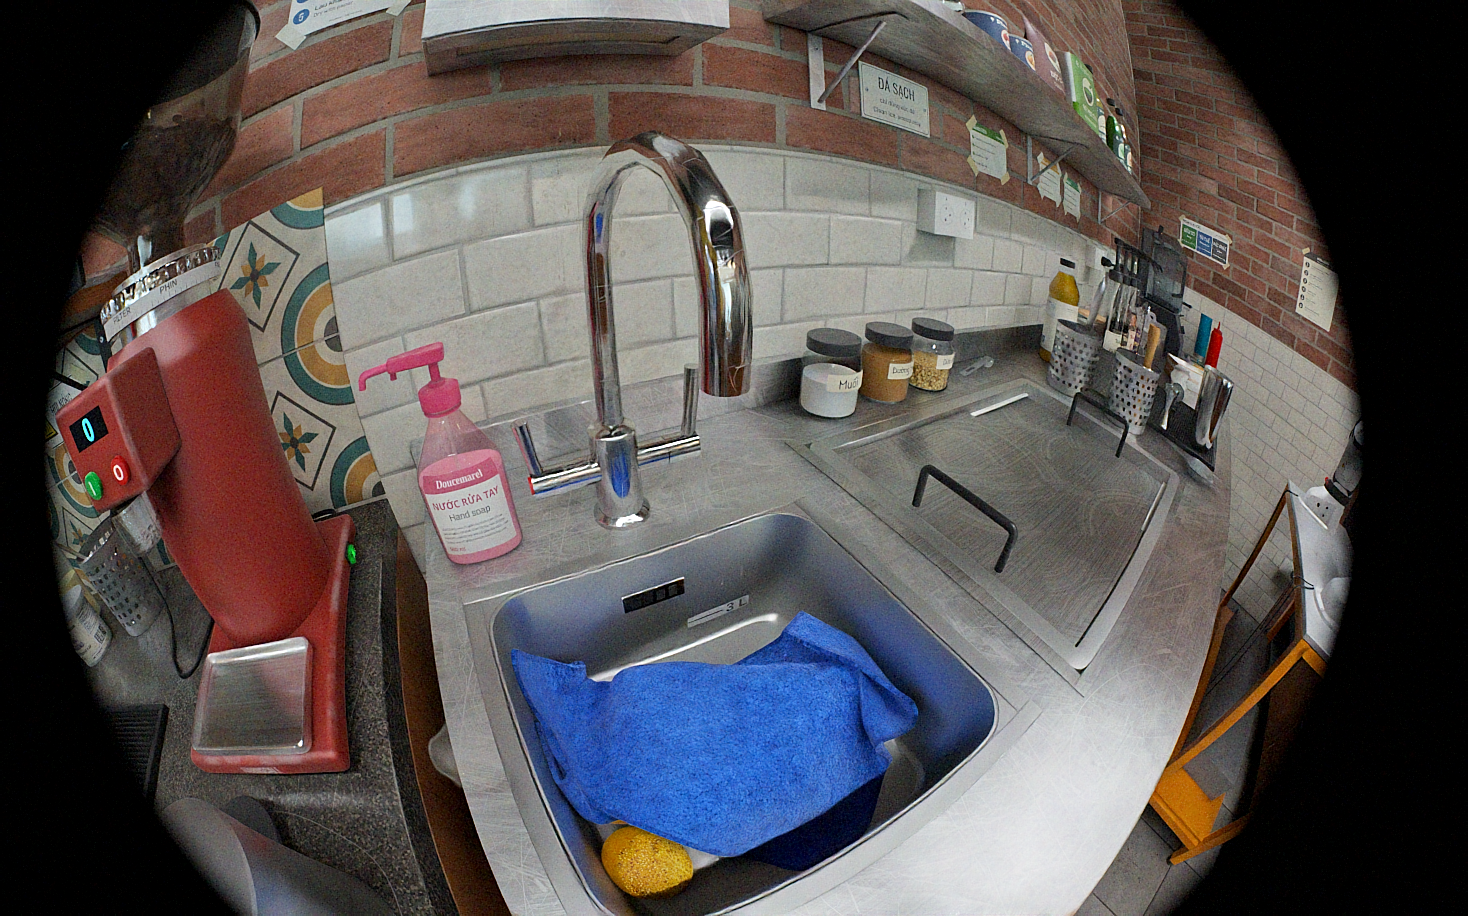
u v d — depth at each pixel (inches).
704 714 13.58
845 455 21.74
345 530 14.47
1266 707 17.95
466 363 18.16
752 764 12.06
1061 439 24.17
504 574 15.04
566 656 16.60
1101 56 25.54
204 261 5.81
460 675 11.35
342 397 15.64
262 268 10.97
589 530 17.11
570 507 18.24
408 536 20.13
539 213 16.62
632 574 16.09
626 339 21.18
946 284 29.13
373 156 11.79
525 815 7.88
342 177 11.48
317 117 9.23
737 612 19.93
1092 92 19.63
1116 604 11.76
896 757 13.95
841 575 16.25
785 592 19.75
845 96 19.28
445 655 11.88
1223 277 34.34
